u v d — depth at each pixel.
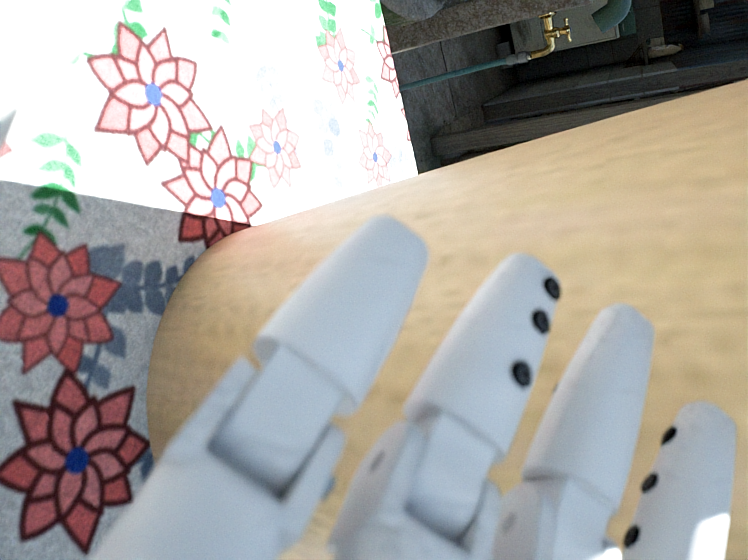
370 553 0.050
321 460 0.052
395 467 0.057
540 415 0.128
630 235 0.131
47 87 0.195
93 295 0.209
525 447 0.129
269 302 0.199
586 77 3.639
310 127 0.352
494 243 0.154
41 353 0.188
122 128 0.226
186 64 0.260
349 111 0.398
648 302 0.121
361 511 0.056
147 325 0.232
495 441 0.064
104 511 0.204
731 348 0.107
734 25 3.692
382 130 0.443
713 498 0.073
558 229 0.144
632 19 3.873
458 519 0.058
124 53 0.228
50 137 0.196
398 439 0.062
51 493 0.185
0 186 0.178
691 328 0.113
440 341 0.150
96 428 0.205
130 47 0.231
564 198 0.150
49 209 0.195
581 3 1.445
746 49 3.152
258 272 0.214
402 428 0.063
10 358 0.177
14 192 0.183
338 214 0.217
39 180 0.191
